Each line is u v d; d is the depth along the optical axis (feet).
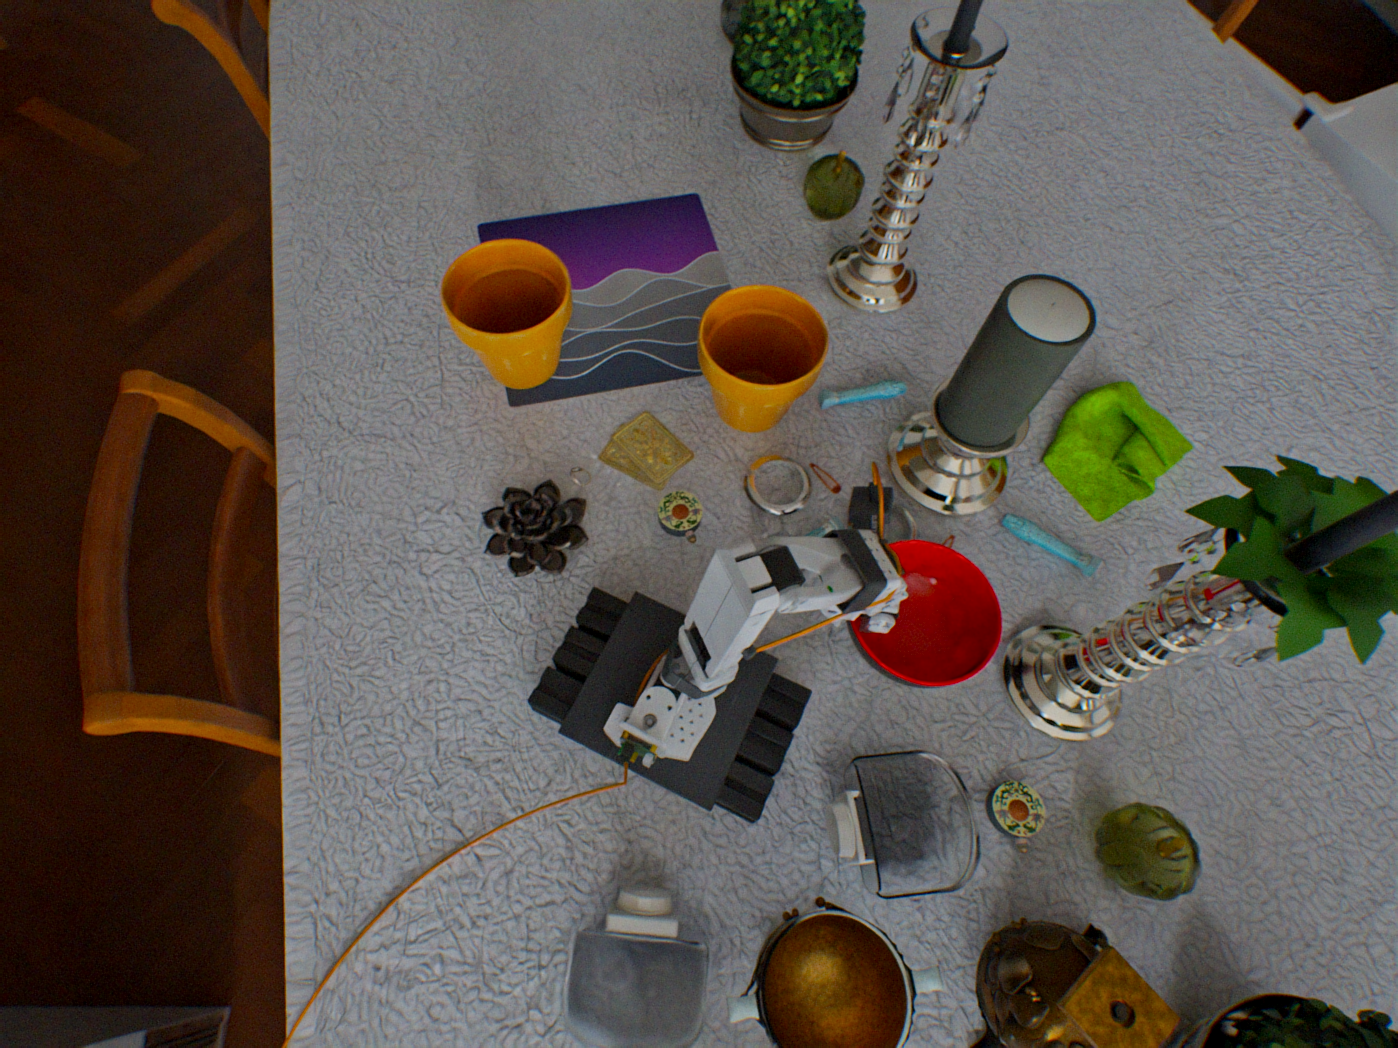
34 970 4.191
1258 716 2.563
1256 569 1.535
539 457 2.908
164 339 6.066
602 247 3.372
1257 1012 1.953
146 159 6.930
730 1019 1.776
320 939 2.181
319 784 2.362
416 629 2.591
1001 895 2.300
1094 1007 1.808
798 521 2.826
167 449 5.634
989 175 3.669
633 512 2.820
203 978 4.200
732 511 2.835
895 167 2.804
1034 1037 1.978
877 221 2.986
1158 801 2.433
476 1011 2.122
